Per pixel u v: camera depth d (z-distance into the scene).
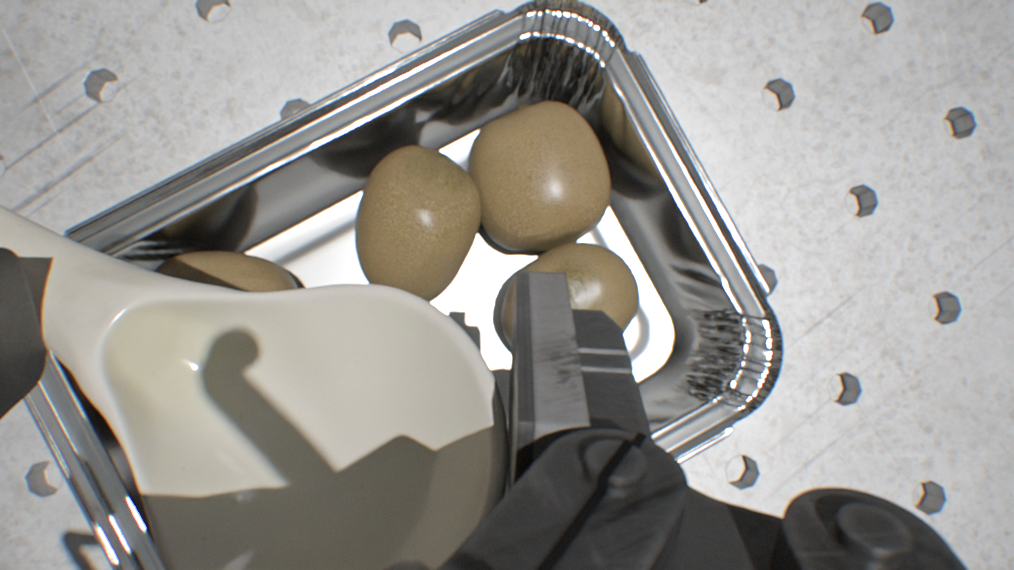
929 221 0.275
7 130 0.262
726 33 0.275
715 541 0.059
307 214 0.262
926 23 0.279
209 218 0.231
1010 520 0.271
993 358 0.274
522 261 0.267
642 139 0.230
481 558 0.050
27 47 0.264
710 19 0.275
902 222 0.275
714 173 0.273
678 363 0.261
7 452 0.256
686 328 0.261
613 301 0.220
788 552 0.053
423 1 0.271
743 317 0.229
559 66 0.244
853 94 0.276
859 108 0.276
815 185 0.274
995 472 0.272
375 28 0.270
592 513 0.055
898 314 0.273
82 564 0.256
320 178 0.244
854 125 0.276
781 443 0.269
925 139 0.277
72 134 0.263
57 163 0.262
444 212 0.217
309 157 0.228
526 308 0.086
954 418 0.272
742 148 0.273
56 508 0.256
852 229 0.274
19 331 0.101
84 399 0.221
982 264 0.275
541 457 0.060
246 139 0.219
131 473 0.224
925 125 0.277
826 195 0.274
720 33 0.275
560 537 0.052
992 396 0.273
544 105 0.240
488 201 0.237
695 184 0.230
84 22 0.265
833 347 0.271
